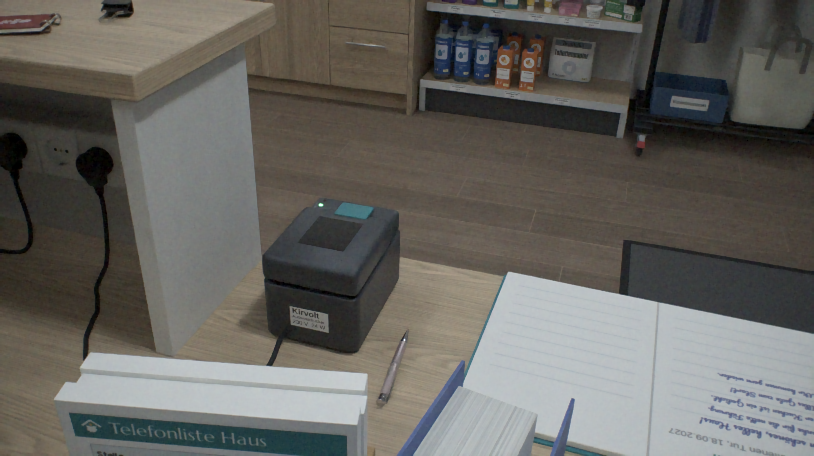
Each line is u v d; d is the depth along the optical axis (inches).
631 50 140.55
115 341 35.66
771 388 33.42
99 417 19.26
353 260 33.66
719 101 125.67
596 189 116.48
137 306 38.17
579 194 114.77
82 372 20.50
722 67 139.38
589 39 142.45
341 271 33.03
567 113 136.22
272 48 143.32
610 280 94.00
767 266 97.76
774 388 33.42
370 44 135.38
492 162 124.07
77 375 33.47
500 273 94.65
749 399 32.75
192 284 35.36
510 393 32.68
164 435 19.41
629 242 102.18
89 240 43.66
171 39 31.28
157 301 33.29
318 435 18.97
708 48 138.49
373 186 114.96
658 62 142.42
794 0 130.30
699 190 117.35
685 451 29.96
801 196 116.68
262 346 35.71
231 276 39.23
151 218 31.06
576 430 30.83
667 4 124.61
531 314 37.84
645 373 34.10
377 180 116.82
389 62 137.64
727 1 133.64
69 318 37.10
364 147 127.82
